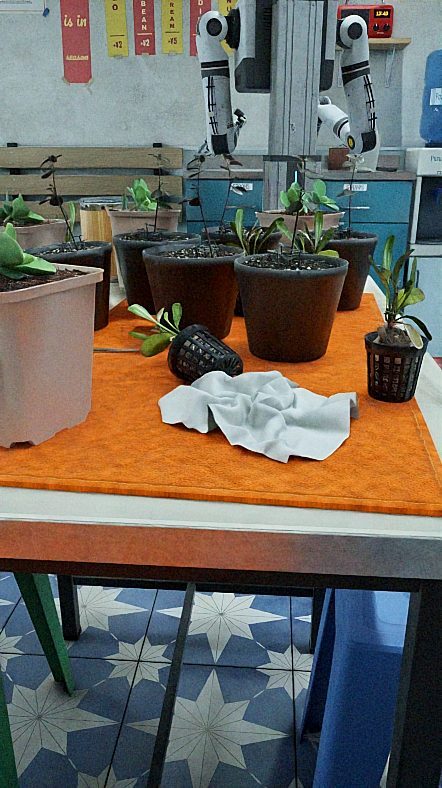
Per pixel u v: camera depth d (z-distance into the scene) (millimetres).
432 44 2764
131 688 1210
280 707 1168
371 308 836
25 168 3072
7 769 890
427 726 436
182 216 3042
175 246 728
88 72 2906
